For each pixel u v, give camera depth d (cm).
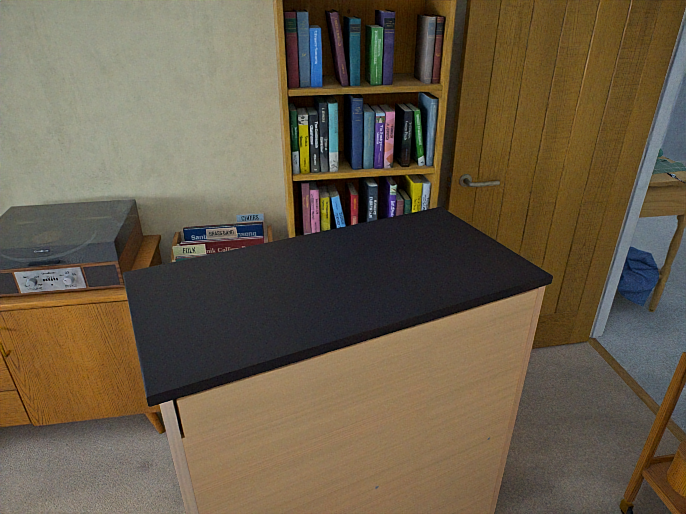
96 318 172.8
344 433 117.6
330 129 173.4
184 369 95.6
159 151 193.8
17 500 183.0
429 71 170.1
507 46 180.0
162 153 194.4
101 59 175.6
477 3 171.0
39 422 190.1
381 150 180.8
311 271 127.3
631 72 194.3
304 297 117.0
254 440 105.8
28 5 164.7
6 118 179.7
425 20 165.9
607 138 206.1
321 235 145.0
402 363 115.6
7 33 167.5
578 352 255.0
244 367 96.1
